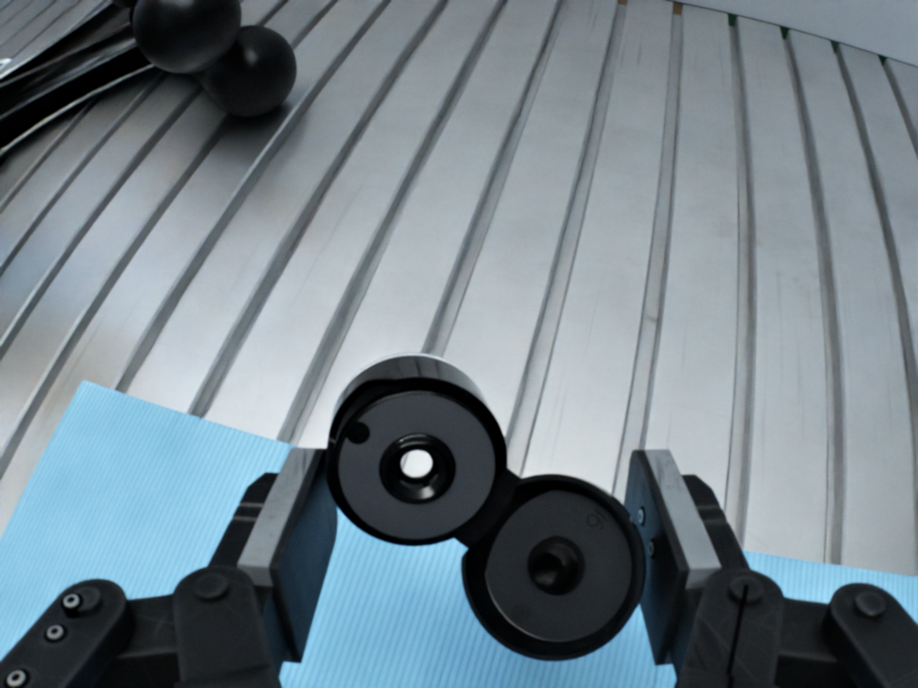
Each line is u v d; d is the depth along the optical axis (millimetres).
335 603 240
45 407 298
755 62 452
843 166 382
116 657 77
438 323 327
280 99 406
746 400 298
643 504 114
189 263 351
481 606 115
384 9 529
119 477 271
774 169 378
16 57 534
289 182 382
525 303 324
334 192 375
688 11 499
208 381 307
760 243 343
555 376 299
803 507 256
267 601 90
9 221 384
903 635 71
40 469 273
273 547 96
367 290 332
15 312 336
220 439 282
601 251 342
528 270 336
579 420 286
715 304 320
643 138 395
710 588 85
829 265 338
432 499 117
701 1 500
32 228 383
